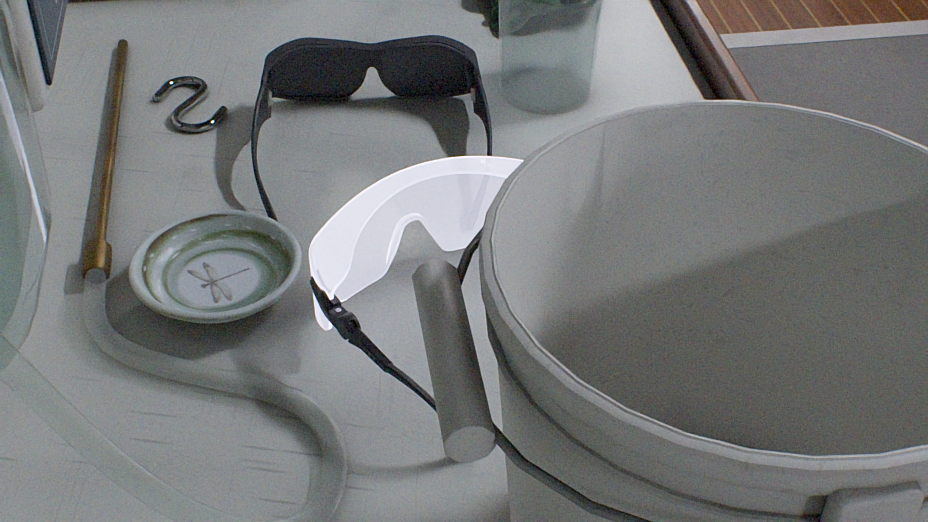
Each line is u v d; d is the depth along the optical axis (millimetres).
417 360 681
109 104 876
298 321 704
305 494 608
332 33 956
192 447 631
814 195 542
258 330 698
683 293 583
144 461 624
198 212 742
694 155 542
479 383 443
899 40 2567
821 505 391
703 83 905
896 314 538
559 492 408
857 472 375
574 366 582
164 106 874
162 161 823
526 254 511
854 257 545
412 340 693
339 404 655
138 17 972
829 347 573
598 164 527
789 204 549
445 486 613
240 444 633
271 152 832
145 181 806
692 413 625
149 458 625
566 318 561
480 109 830
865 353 559
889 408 555
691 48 942
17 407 651
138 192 797
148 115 865
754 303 582
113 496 606
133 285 691
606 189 537
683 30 957
